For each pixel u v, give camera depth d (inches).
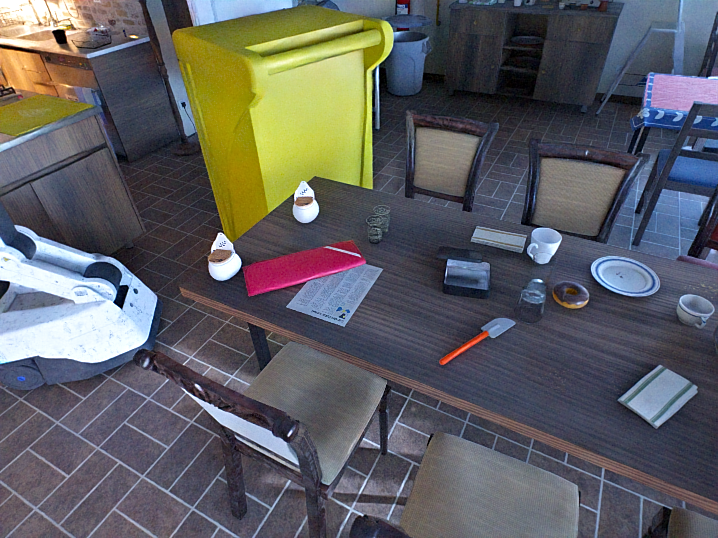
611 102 186.78
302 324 54.30
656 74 121.59
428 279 59.91
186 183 144.88
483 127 83.49
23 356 78.18
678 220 120.21
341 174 102.59
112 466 72.59
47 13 168.70
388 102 195.77
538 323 53.22
